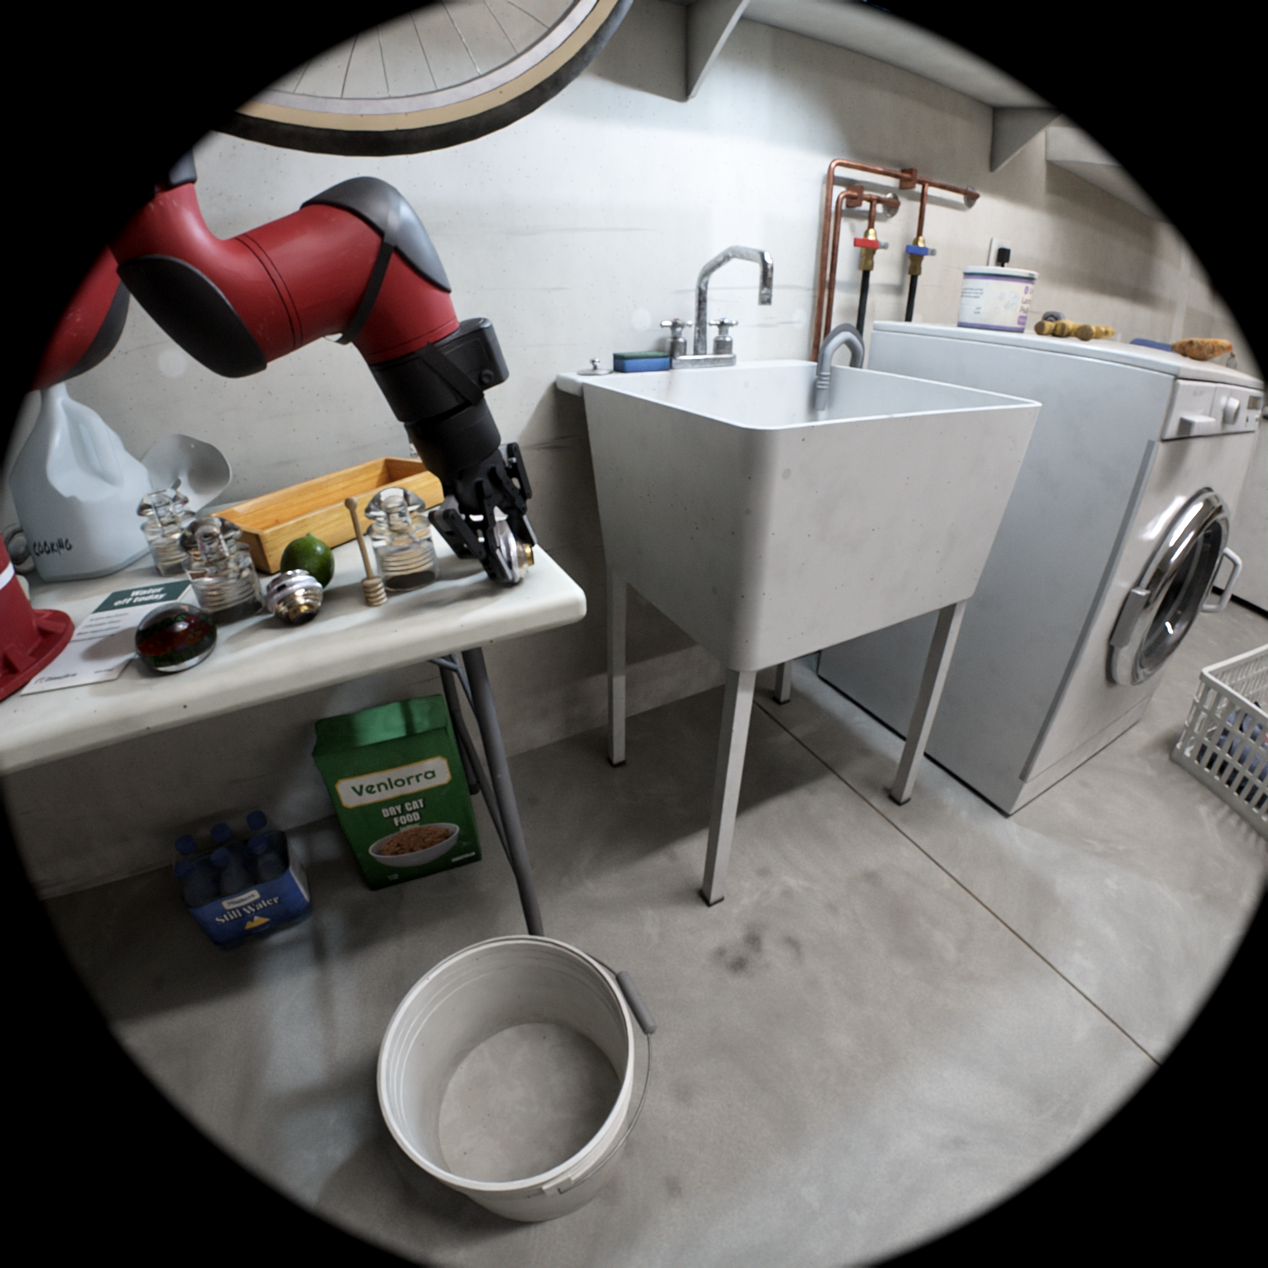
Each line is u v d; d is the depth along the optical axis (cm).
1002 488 88.1
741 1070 83.4
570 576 129.5
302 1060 82.4
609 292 105.3
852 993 93.3
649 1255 62.0
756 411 117.9
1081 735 124.2
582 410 113.6
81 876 103.7
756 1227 64.7
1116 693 124.5
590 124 89.8
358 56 69.2
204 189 69.2
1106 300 178.2
